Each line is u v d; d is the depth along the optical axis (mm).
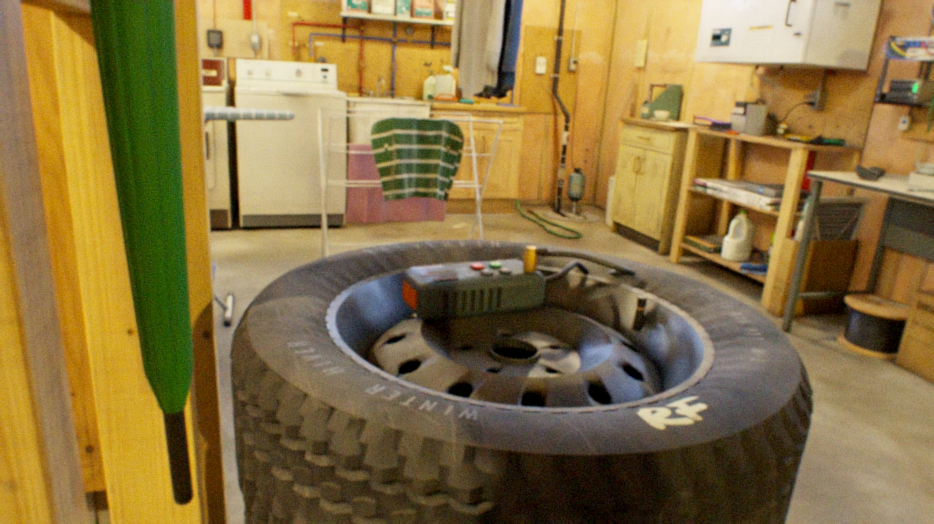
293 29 4512
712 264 4055
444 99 4614
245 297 2968
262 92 3916
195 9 828
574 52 5291
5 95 192
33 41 814
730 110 4077
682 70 4527
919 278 2897
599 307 876
